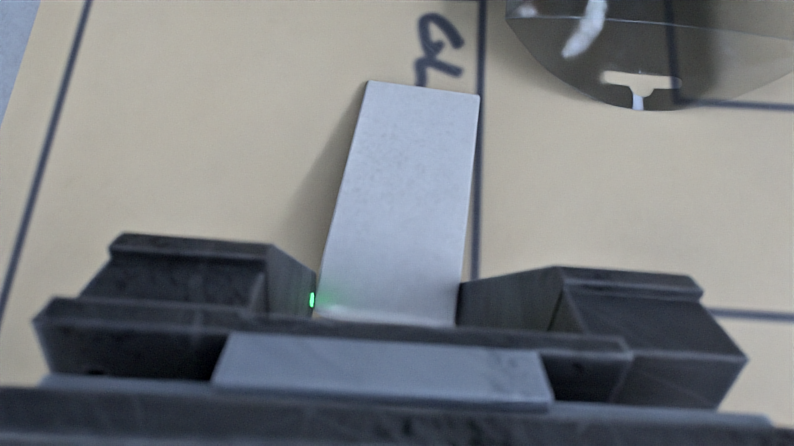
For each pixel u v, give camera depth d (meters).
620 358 0.067
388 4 0.222
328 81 0.212
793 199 0.196
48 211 0.197
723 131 0.205
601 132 0.205
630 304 0.084
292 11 0.222
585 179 0.199
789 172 0.200
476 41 0.217
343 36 0.218
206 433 0.051
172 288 0.075
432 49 0.216
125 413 0.052
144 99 0.210
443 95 0.207
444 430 0.054
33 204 0.198
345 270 0.169
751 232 0.193
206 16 0.221
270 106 0.209
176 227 0.195
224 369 0.058
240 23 0.220
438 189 0.185
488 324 0.131
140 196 0.198
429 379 0.060
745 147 0.203
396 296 0.167
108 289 0.073
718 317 0.184
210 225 0.195
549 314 0.090
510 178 0.199
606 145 0.203
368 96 0.205
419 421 0.055
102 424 0.050
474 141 0.196
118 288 0.074
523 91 0.210
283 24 0.220
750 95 0.209
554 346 0.068
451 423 0.055
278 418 0.053
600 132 0.205
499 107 0.208
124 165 0.202
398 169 0.188
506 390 0.060
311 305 0.161
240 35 0.218
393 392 0.058
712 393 0.079
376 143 0.194
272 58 0.215
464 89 0.211
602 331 0.077
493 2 0.222
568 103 0.208
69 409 0.052
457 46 0.216
